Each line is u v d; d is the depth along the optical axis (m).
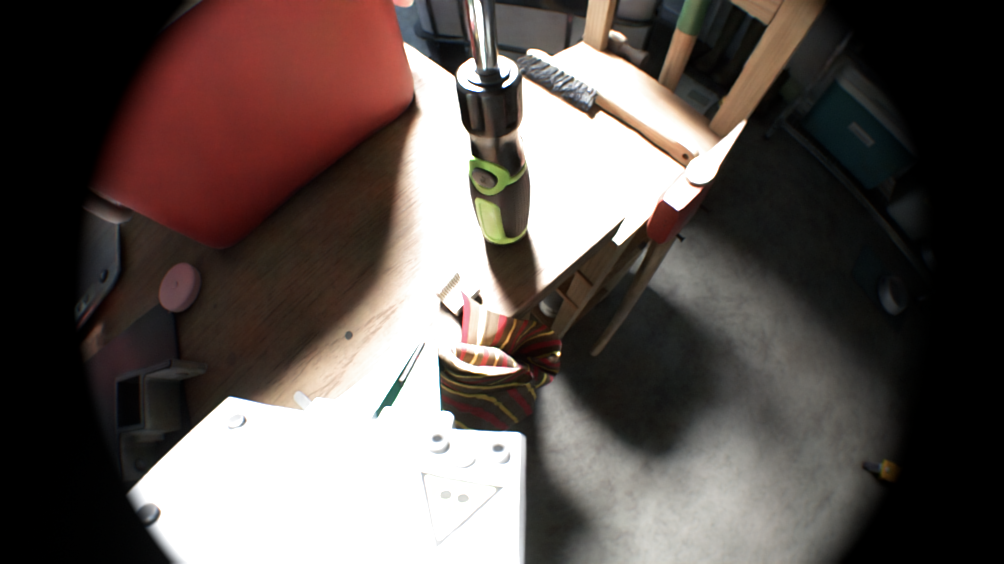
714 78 1.472
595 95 0.408
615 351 1.103
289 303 0.250
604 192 0.381
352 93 0.242
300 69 0.193
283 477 0.062
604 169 0.391
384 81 0.255
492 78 0.119
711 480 0.945
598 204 0.263
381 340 0.237
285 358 0.235
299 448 0.071
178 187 0.183
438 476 0.067
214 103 0.164
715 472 0.952
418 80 0.322
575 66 0.455
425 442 0.074
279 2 0.146
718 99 1.459
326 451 0.071
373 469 0.068
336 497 0.059
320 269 0.258
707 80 1.493
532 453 1.014
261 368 0.233
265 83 0.182
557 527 0.934
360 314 0.244
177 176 0.177
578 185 0.270
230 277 0.261
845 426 0.945
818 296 1.116
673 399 1.041
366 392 0.116
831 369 1.021
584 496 0.962
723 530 0.884
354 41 0.205
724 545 0.866
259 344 0.240
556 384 1.080
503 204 0.191
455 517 0.057
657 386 1.058
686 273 1.176
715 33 1.522
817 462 0.918
